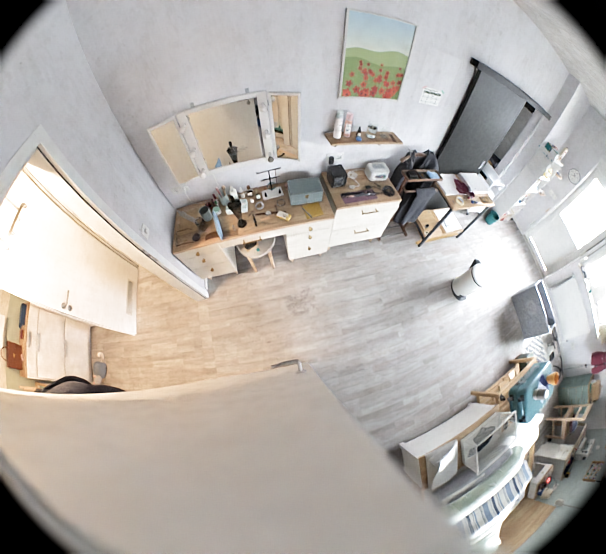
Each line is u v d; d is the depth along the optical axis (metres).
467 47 0.581
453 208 1.574
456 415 1.449
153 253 1.176
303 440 0.154
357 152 1.558
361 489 0.066
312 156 1.524
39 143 0.246
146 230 1.104
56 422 0.100
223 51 0.655
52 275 0.858
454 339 1.861
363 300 2.066
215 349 1.865
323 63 0.837
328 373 1.787
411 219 1.962
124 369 1.699
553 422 0.932
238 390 0.618
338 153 1.531
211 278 2.146
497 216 2.370
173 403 0.421
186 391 0.712
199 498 0.064
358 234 1.995
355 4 0.471
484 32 0.398
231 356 1.843
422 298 2.061
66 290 0.999
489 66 0.659
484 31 0.390
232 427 0.220
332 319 1.993
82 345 1.565
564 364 1.387
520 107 0.876
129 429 0.175
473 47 0.561
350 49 0.749
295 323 1.980
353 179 1.662
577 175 0.955
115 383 1.612
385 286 2.122
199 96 0.860
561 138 0.936
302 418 0.224
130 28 0.300
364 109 1.178
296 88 0.976
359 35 0.659
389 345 1.877
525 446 0.819
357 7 0.489
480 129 1.247
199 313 2.006
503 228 2.500
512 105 0.891
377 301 2.059
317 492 0.071
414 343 1.873
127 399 0.441
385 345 1.879
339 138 1.297
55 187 0.434
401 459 1.372
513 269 2.192
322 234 1.766
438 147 1.568
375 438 1.502
